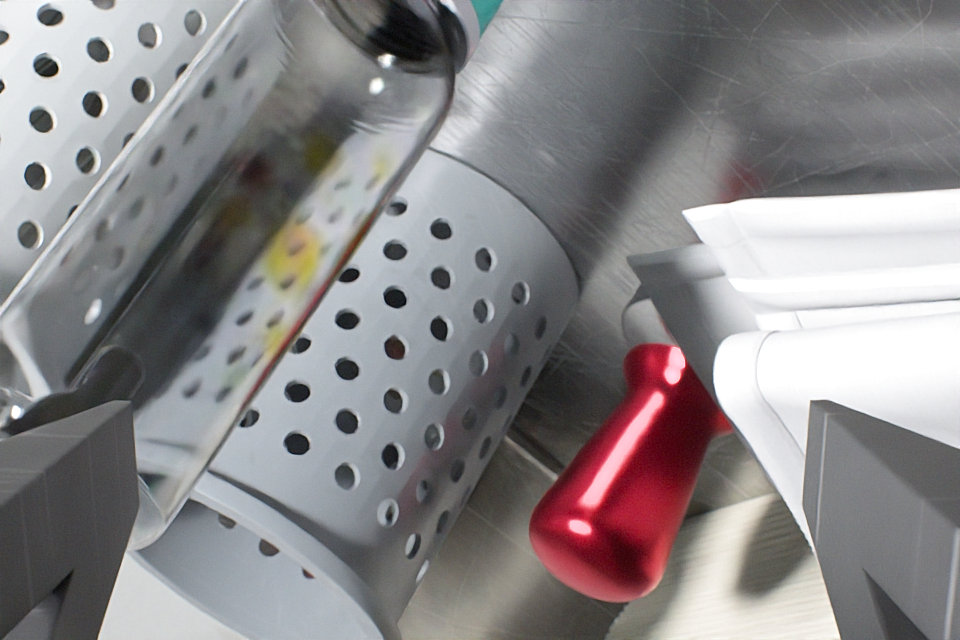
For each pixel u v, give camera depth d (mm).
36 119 614
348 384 572
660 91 532
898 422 481
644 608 712
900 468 143
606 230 603
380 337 581
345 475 662
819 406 162
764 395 493
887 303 487
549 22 532
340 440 565
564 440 738
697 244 529
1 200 532
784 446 505
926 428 480
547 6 527
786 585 626
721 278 532
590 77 543
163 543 633
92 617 156
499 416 610
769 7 482
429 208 604
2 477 141
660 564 572
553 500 573
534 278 614
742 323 537
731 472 691
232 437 561
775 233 493
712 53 508
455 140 606
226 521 695
